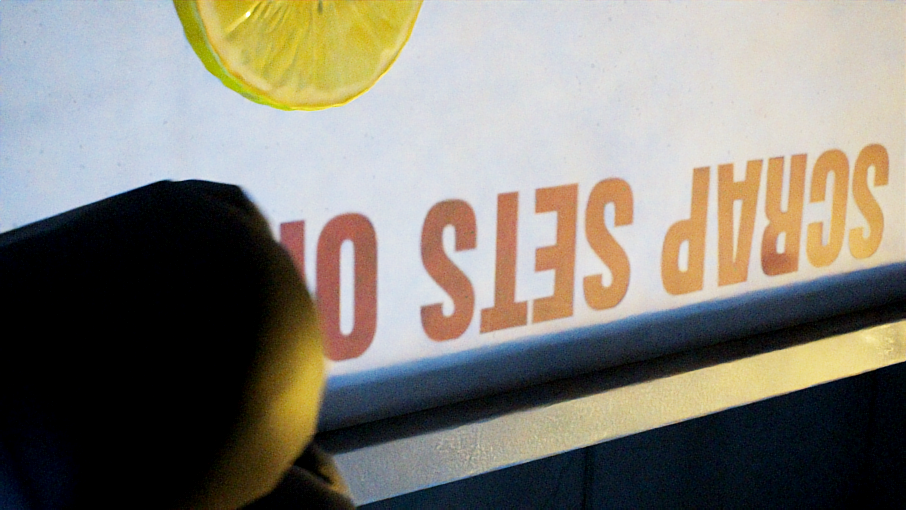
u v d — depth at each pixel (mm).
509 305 710
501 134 686
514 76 683
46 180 567
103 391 58
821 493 4669
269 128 617
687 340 786
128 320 58
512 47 679
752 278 805
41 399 57
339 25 252
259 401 60
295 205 632
